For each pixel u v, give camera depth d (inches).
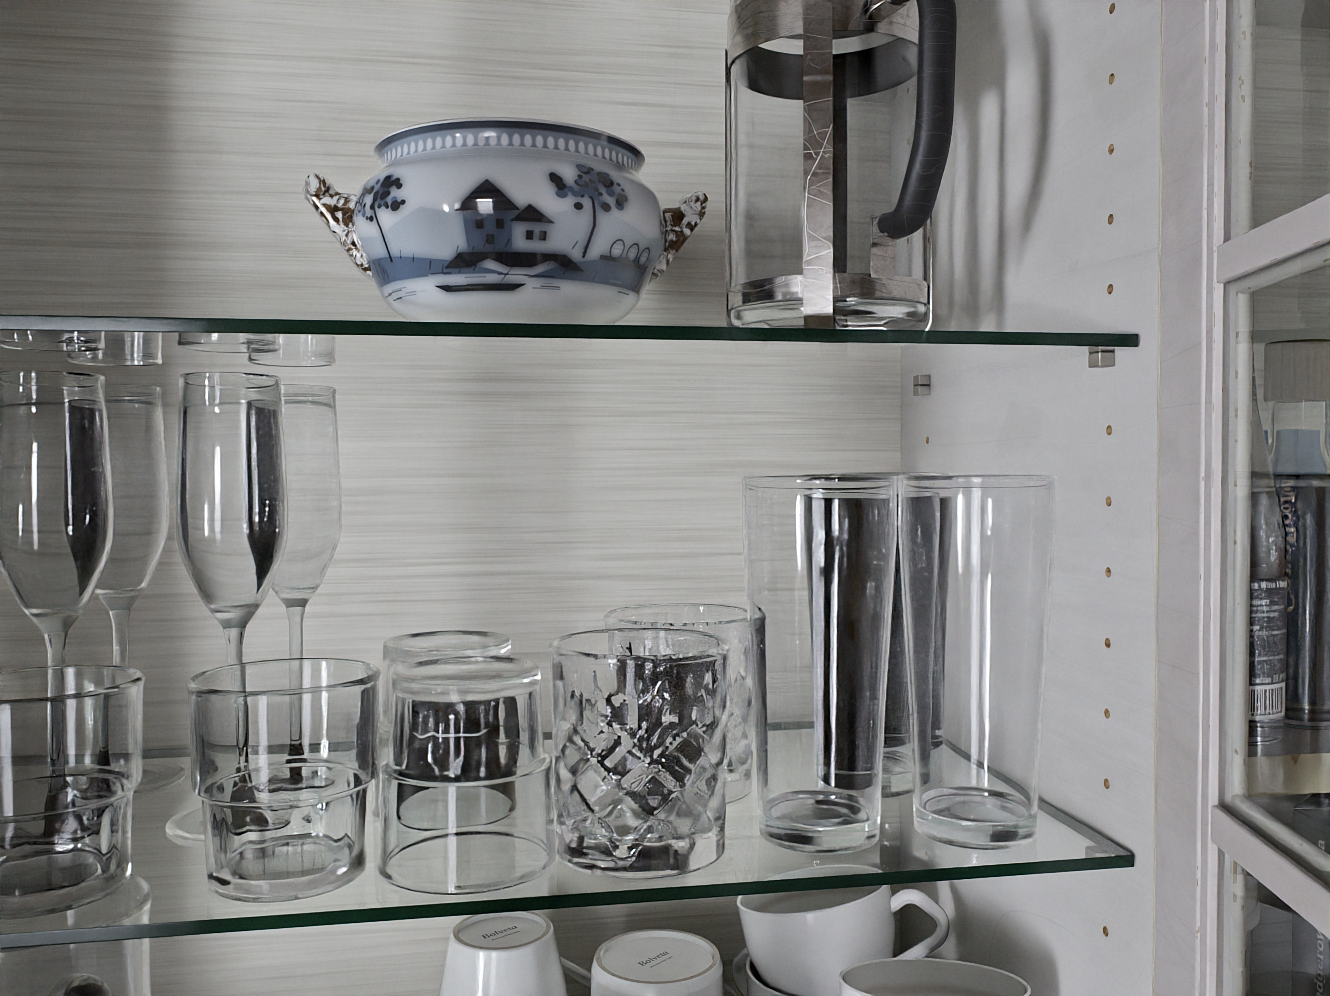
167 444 26.50
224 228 26.58
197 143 26.42
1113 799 19.86
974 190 25.14
